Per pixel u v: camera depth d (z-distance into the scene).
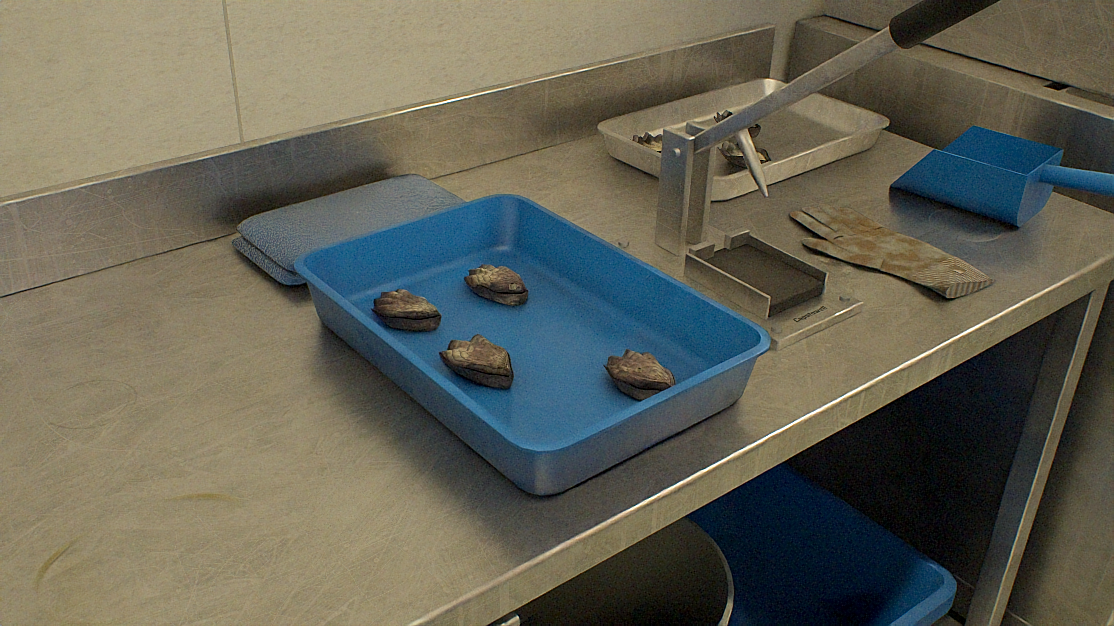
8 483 0.866
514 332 1.072
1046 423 1.453
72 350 1.034
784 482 1.771
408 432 0.935
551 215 1.162
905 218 1.327
